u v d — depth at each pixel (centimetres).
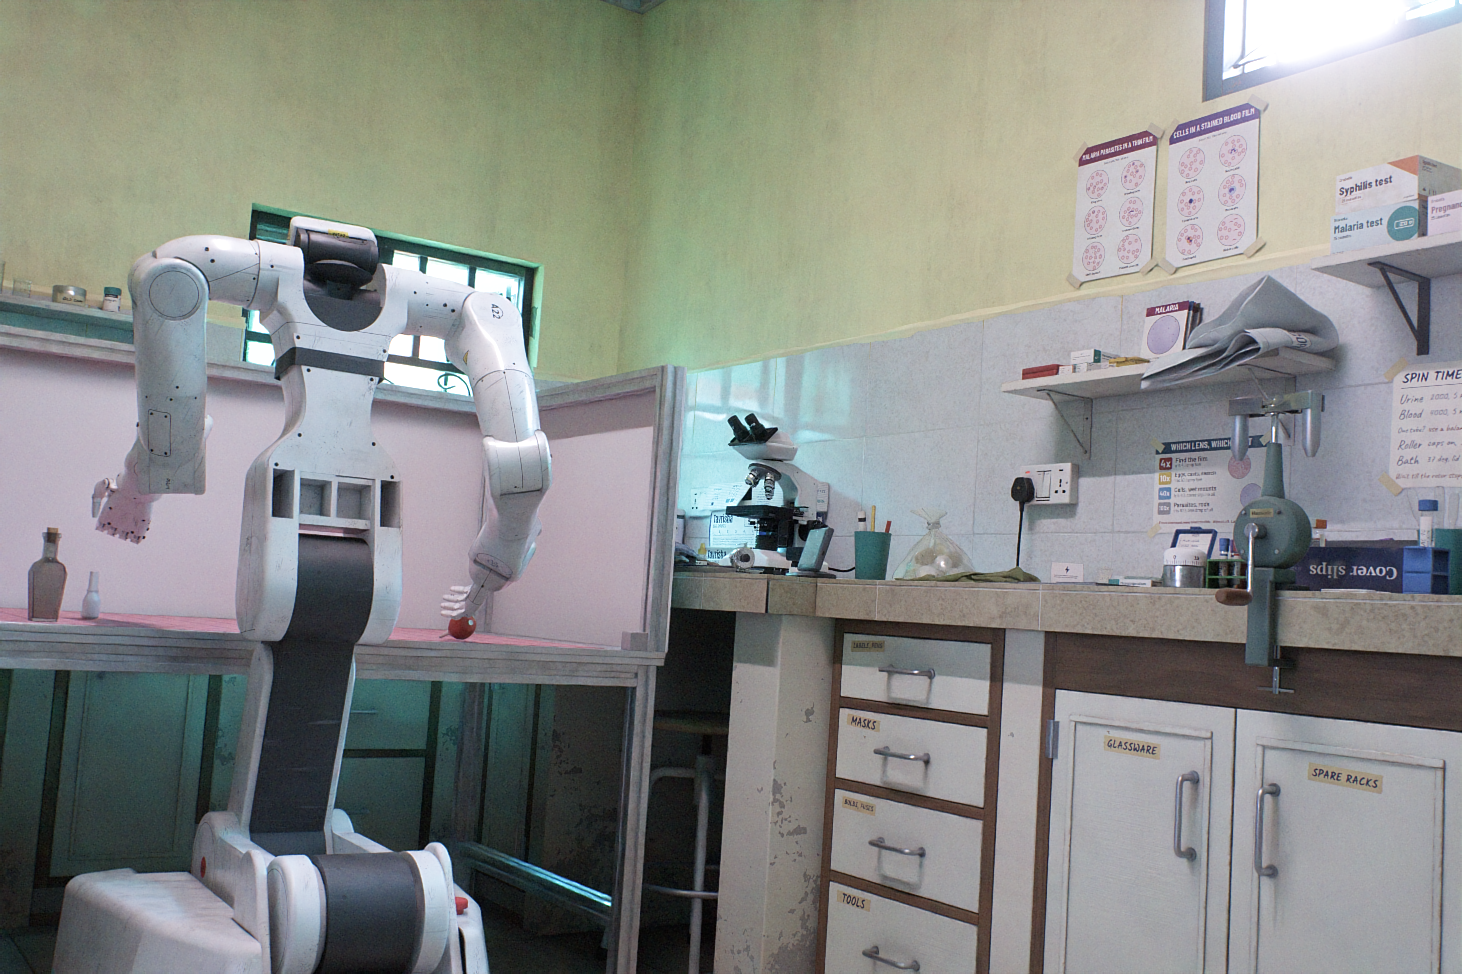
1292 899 191.7
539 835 345.4
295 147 415.3
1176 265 285.5
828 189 386.2
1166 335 279.1
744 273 416.0
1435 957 174.6
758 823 272.6
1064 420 295.5
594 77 472.8
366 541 205.6
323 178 419.7
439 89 441.5
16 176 373.6
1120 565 288.8
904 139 361.3
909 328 350.0
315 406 203.2
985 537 321.5
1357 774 185.8
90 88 384.5
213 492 313.4
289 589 194.4
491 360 211.1
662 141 463.9
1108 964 215.8
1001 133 332.2
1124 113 301.6
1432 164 229.6
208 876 201.0
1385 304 246.6
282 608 194.4
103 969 181.3
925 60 357.7
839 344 373.0
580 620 308.9
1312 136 263.2
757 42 422.5
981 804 241.1
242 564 203.0
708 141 439.9
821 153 390.4
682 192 449.9
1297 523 190.4
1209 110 283.3
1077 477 300.0
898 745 259.8
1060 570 280.8
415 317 215.2
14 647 215.3
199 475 205.6
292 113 415.3
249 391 318.6
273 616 194.3
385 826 365.6
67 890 196.6
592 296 469.4
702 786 315.3
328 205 420.5
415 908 175.9
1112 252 299.6
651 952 333.0
